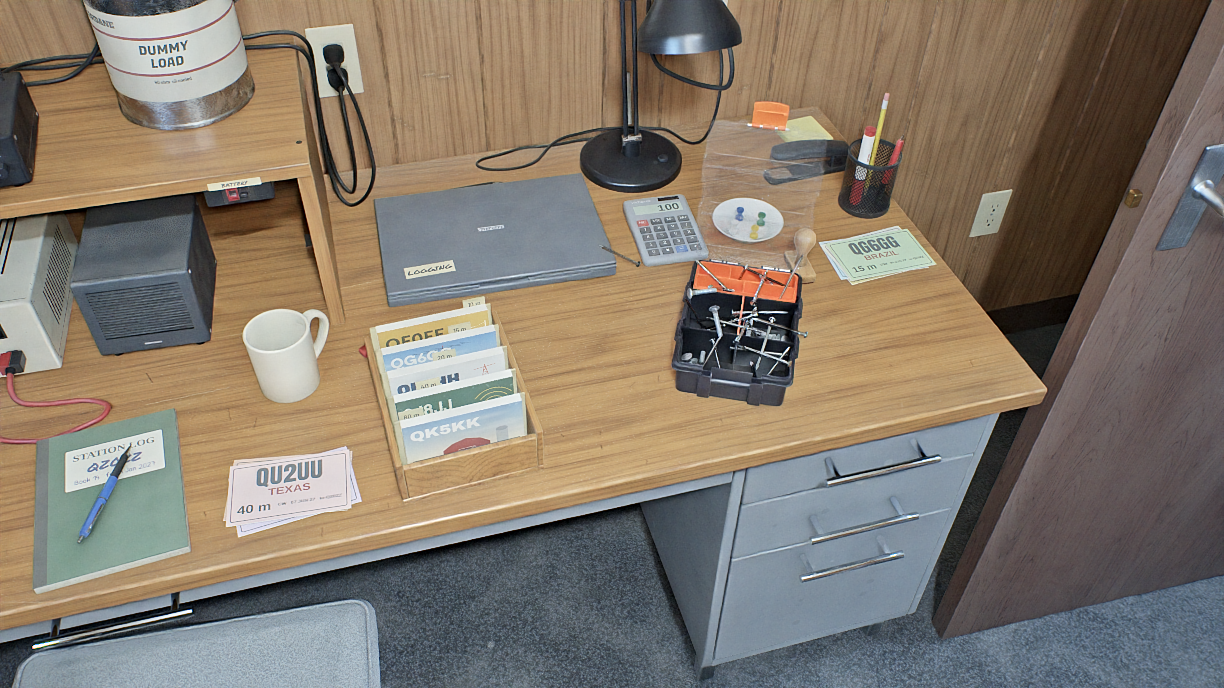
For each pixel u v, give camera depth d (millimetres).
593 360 1361
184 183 1182
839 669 1846
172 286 1285
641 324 1414
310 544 1141
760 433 1274
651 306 1441
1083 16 1893
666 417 1290
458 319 1281
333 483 1200
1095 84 2020
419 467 1148
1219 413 1565
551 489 1204
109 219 1342
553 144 1720
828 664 1853
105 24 1166
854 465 1404
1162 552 1859
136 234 1320
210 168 1197
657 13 1270
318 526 1159
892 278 1496
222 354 1355
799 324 1420
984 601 1816
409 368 1209
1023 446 1524
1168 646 1892
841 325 1421
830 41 1774
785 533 1475
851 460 1393
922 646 1883
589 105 1726
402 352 1232
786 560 1529
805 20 1731
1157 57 2016
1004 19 1847
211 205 1231
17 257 1298
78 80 1336
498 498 1193
